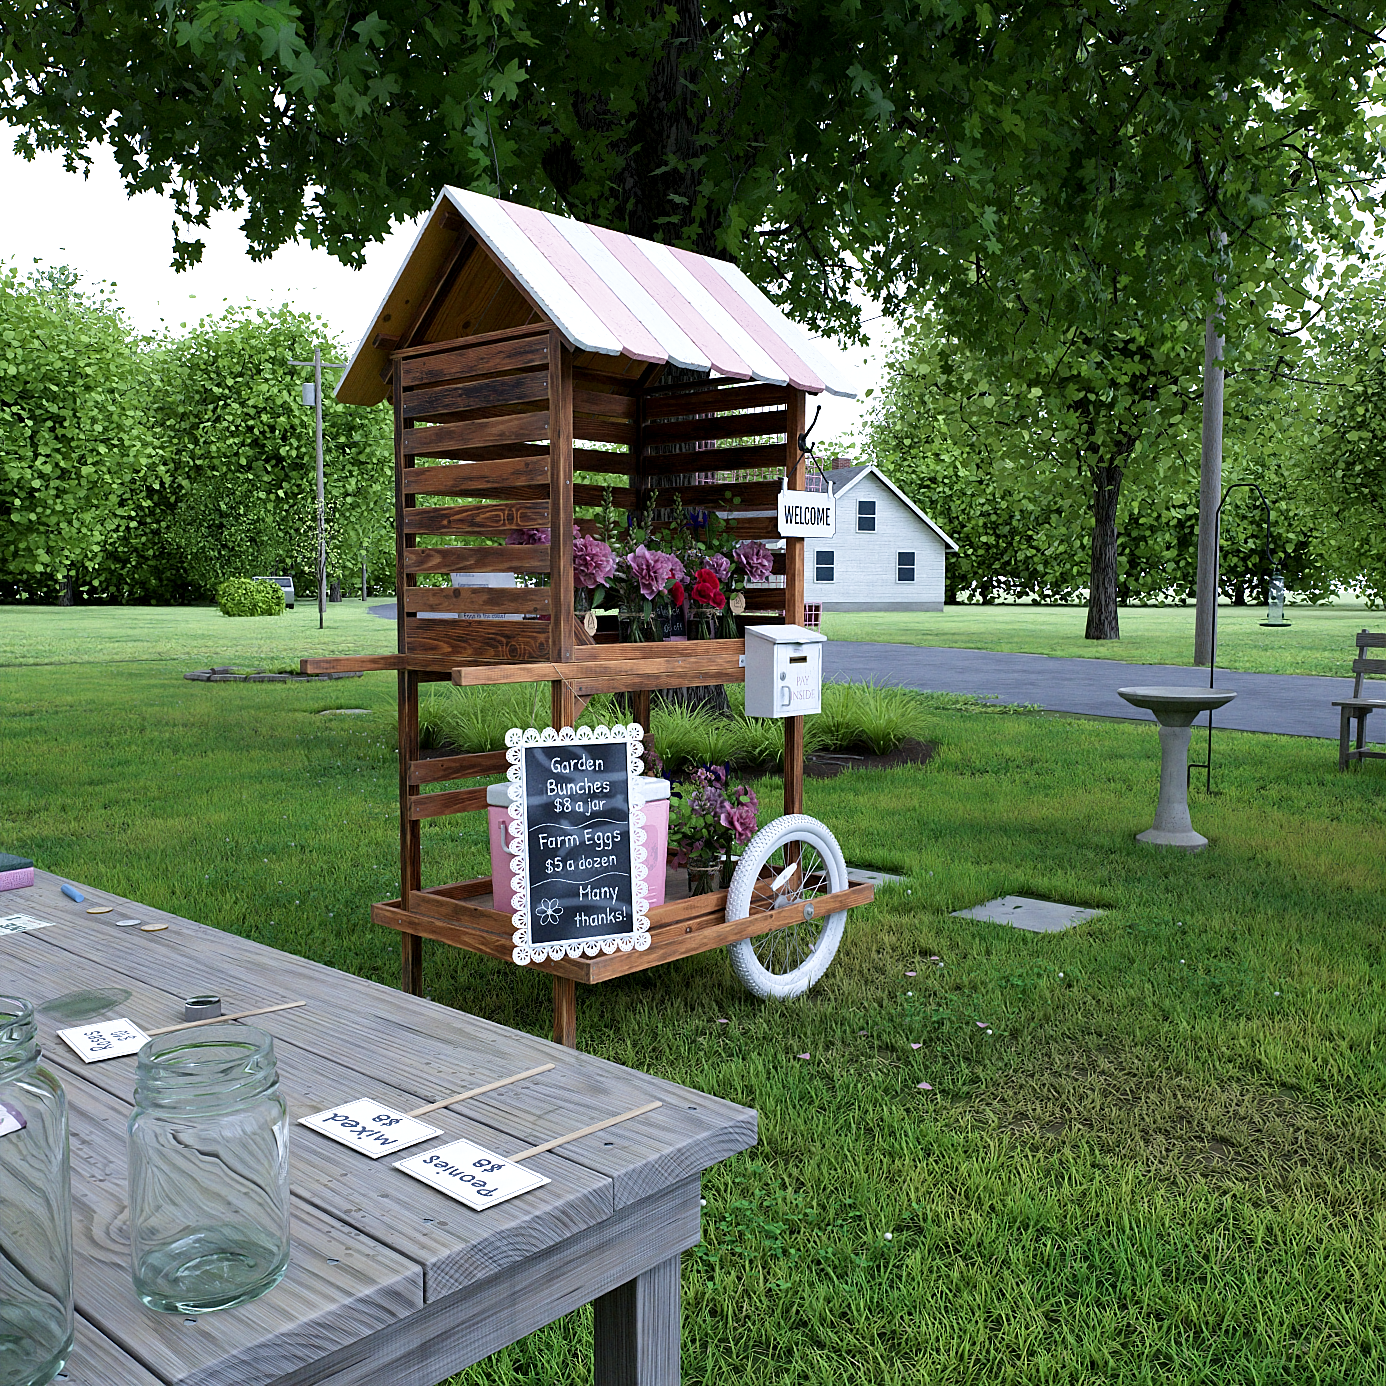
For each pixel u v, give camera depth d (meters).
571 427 3.066
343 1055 1.063
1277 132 11.246
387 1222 0.785
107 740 9.600
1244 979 3.836
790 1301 2.111
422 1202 0.810
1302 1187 2.518
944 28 5.595
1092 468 27.699
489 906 3.570
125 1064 1.042
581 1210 0.824
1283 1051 3.302
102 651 22.210
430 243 3.254
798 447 3.685
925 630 34.236
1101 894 4.869
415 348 3.375
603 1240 0.883
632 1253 0.905
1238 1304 2.123
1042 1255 2.293
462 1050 1.075
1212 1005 3.600
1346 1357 1.943
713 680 3.474
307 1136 0.907
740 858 3.541
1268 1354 1.946
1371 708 8.379
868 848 5.687
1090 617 28.078
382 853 5.707
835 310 12.809
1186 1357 1.965
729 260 9.176
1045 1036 3.408
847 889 3.801
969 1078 3.084
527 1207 0.804
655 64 8.205
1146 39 7.408
